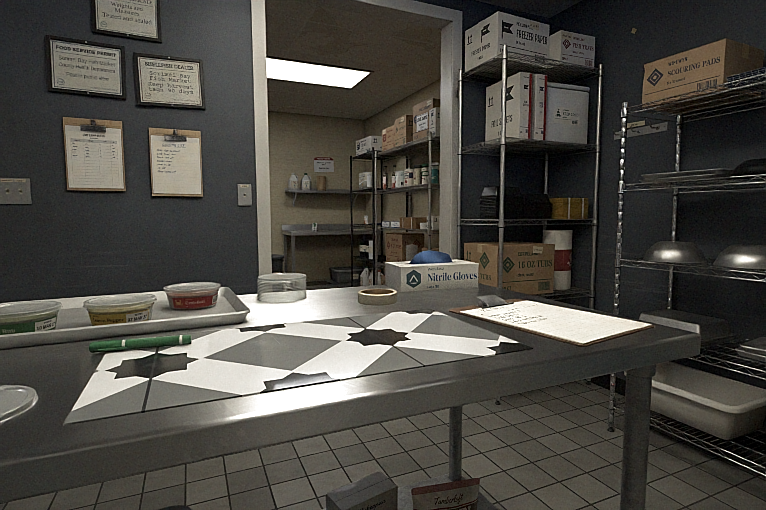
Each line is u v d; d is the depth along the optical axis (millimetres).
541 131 2548
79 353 657
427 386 537
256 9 2256
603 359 662
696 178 1870
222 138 2250
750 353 1722
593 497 1686
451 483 1007
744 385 1981
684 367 2216
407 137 4220
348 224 6238
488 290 1203
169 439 421
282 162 5810
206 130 2216
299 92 4854
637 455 800
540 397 2617
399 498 1296
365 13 2626
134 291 2142
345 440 2122
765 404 1814
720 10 2085
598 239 2756
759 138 1963
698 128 2194
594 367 655
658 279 2412
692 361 2264
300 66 3982
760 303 1984
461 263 1243
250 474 1844
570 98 2649
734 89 1649
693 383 2172
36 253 1971
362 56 3769
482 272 2650
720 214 2119
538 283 2633
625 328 773
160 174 2132
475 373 570
